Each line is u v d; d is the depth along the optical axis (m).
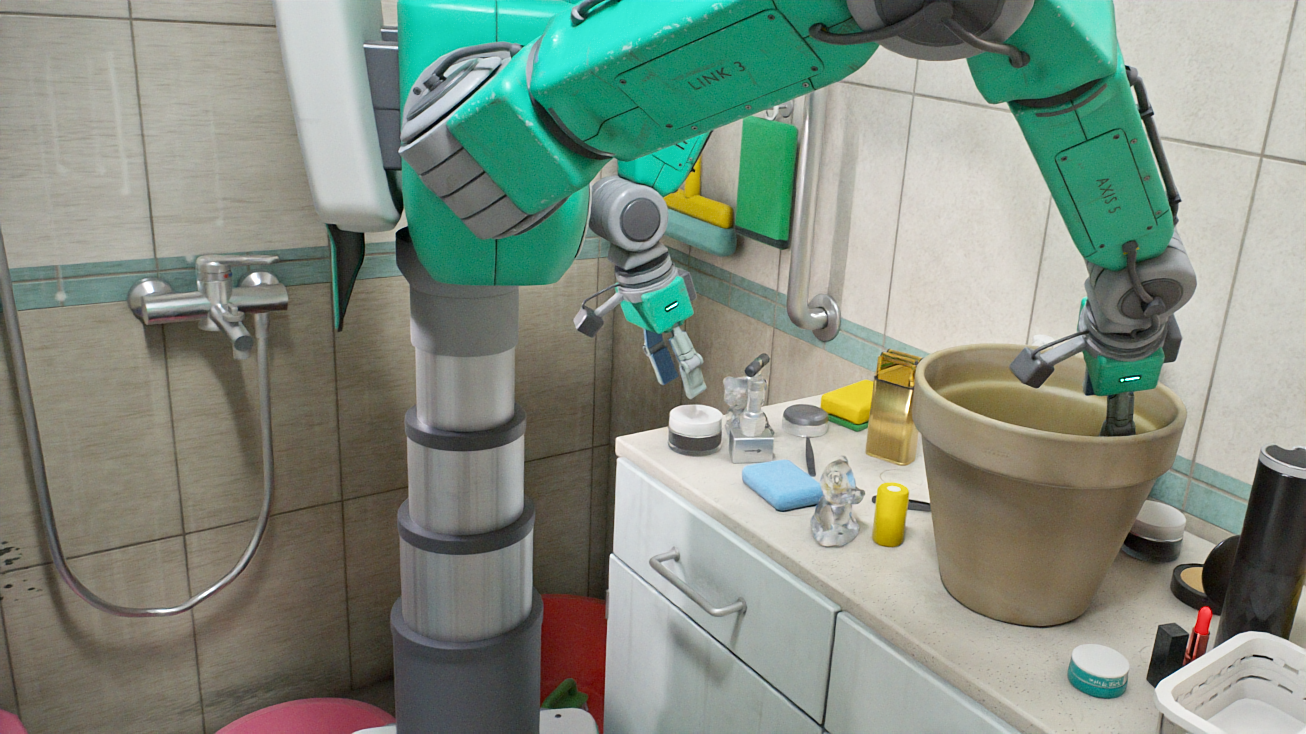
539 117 0.698
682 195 1.856
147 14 1.527
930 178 1.468
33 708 1.709
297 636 1.954
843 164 1.596
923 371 1.021
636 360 2.130
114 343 1.626
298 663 1.971
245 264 1.599
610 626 1.408
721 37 0.620
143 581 1.756
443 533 1.126
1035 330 1.368
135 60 1.534
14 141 1.475
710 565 1.202
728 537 1.168
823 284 1.668
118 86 1.531
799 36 0.613
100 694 1.767
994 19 0.572
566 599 2.148
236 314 1.560
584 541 2.301
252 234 1.701
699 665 1.251
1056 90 0.628
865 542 1.143
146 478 1.712
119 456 1.677
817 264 1.672
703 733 1.265
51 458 1.619
